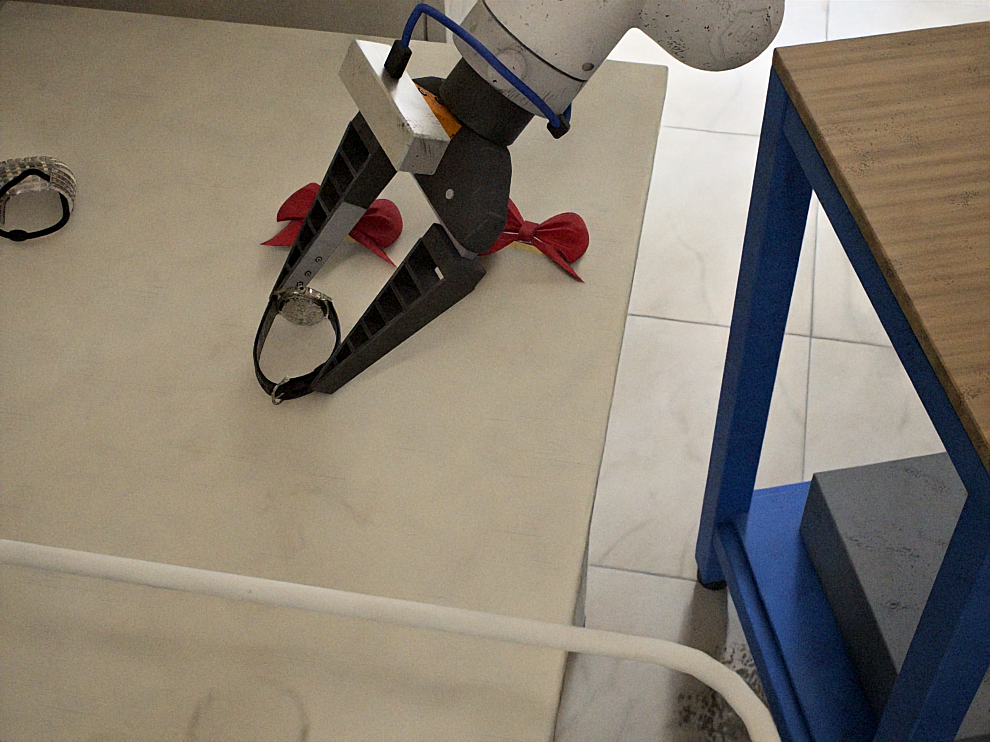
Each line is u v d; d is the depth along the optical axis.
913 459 1.459
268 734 0.716
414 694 0.730
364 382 0.873
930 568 1.370
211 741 0.714
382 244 0.945
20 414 0.860
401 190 0.993
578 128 1.036
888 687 1.324
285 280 0.891
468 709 0.723
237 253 0.952
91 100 1.067
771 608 1.460
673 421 1.824
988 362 0.899
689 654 0.463
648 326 1.938
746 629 1.481
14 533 0.801
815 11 2.428
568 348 0.890
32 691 0.734
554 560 0.783
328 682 0.735
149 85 1.078
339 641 0.751
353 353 0.831
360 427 0.849
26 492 0.820
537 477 0.822
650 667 1.586
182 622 0.760
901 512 1.415
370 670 0.739
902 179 1.018
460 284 0.790
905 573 1.366
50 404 0.865
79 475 0.828
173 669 0.741
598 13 0.741
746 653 1.596
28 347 0.897
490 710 0.723
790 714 1.392
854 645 1.401
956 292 0.941
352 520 0.804
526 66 0.753
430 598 0.768
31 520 0.807
